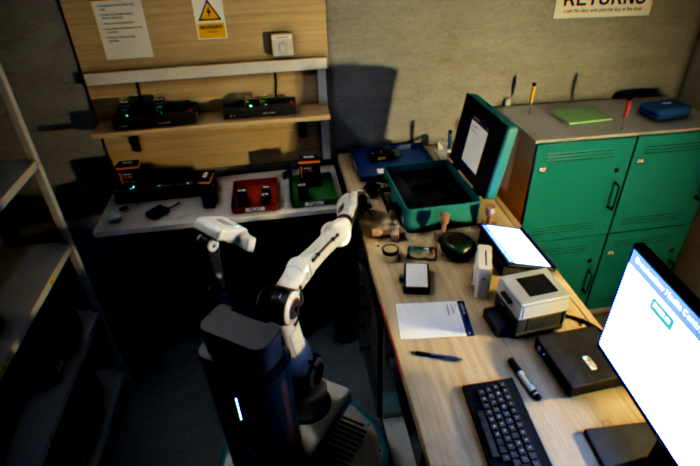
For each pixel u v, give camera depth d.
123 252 2.100
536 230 2.308
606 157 2.145
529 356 1.315
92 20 1.920
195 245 2.585
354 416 1.926
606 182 2.221
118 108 2.085
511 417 1.135
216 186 2.149
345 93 2.270
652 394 0.985
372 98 2.305
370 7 2.080
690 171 2.269
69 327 1.933
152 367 2.480
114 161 2.251
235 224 1.278
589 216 2.316
